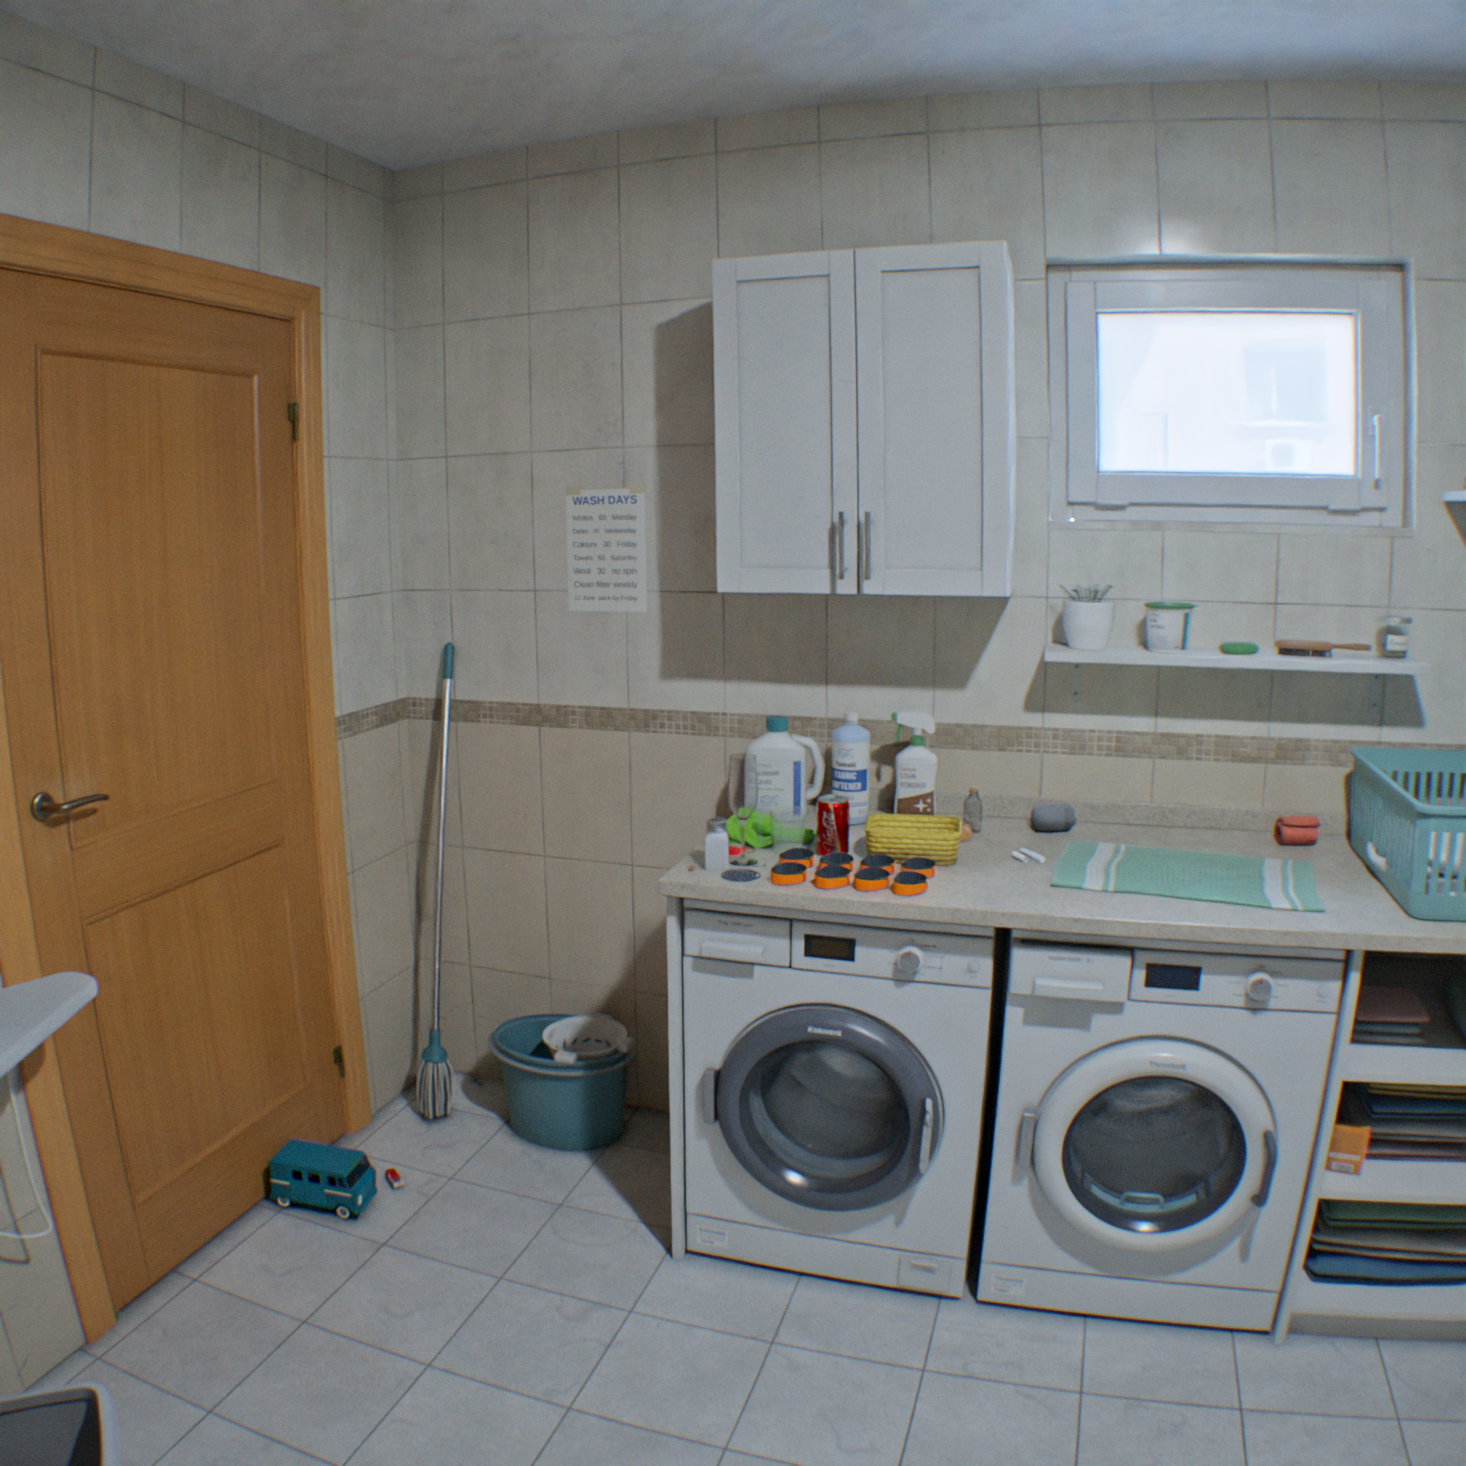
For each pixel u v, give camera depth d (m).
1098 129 2.181
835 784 2.441
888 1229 2.098
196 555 2.241
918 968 1.977
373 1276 2.186
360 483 2.757
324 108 2.293
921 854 2.135
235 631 2.367
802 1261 2.179
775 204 2.457
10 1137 1.766
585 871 2.881
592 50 2.063
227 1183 2.325
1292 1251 1.821
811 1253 2.169
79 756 1.961
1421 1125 1.794
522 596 2.829
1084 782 2.404
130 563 2.066
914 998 2.013
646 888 2.825
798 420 2.224
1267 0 1.675
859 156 2.372
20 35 1.657
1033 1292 2.009
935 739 2.511
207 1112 2.284
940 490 2.145
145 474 2.089
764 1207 2.189
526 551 2.807
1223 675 2.264
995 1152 1.997
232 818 2.364
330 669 2.656
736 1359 1.942
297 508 2.534
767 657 2.625
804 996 2.090
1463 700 2.080
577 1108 2.685
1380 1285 1.816
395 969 2.975
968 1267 2.184
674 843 2.779
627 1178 2.585
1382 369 2.107
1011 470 2.167
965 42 1.997
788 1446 1.709
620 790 2.811
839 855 2.162
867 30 1.962
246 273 2.282
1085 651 2.231
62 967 1.909
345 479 2.697
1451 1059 1.717
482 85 2.226
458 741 2.960
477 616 2.884
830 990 2.069
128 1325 1.959
